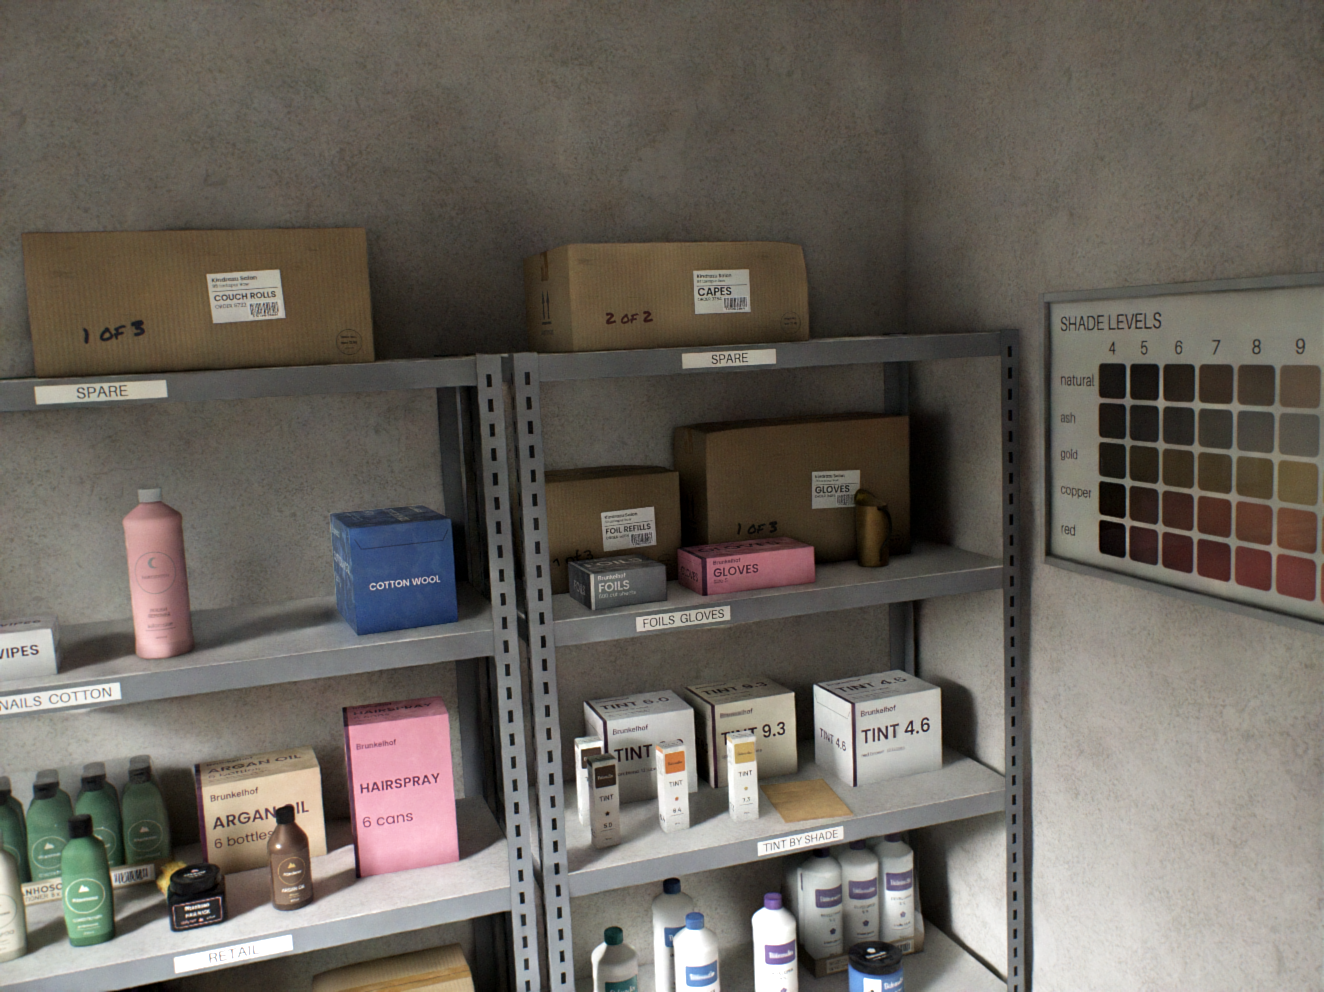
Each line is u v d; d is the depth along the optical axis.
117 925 1.865
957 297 2.379
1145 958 2.020
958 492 2.434
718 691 2.383
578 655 2.395
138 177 2.042
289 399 2.161
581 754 2.143
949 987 2.358
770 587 2.095
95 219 2.027
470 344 2.259
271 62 2.093
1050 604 2.181
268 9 2.083
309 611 2.076
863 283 2.521
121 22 2.009
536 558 1.897
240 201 2.099
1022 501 2.235
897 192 2.525
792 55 2.415
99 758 2.117
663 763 2.098
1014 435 2.172
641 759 2.259
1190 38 1.756
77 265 1.670
